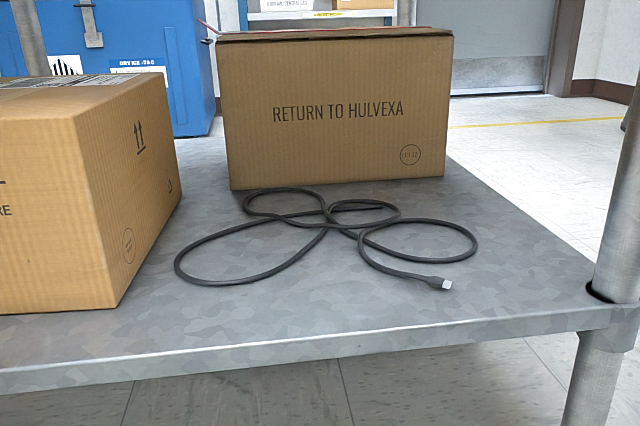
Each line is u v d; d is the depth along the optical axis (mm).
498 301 440
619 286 426
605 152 1740
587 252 1046
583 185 1431
